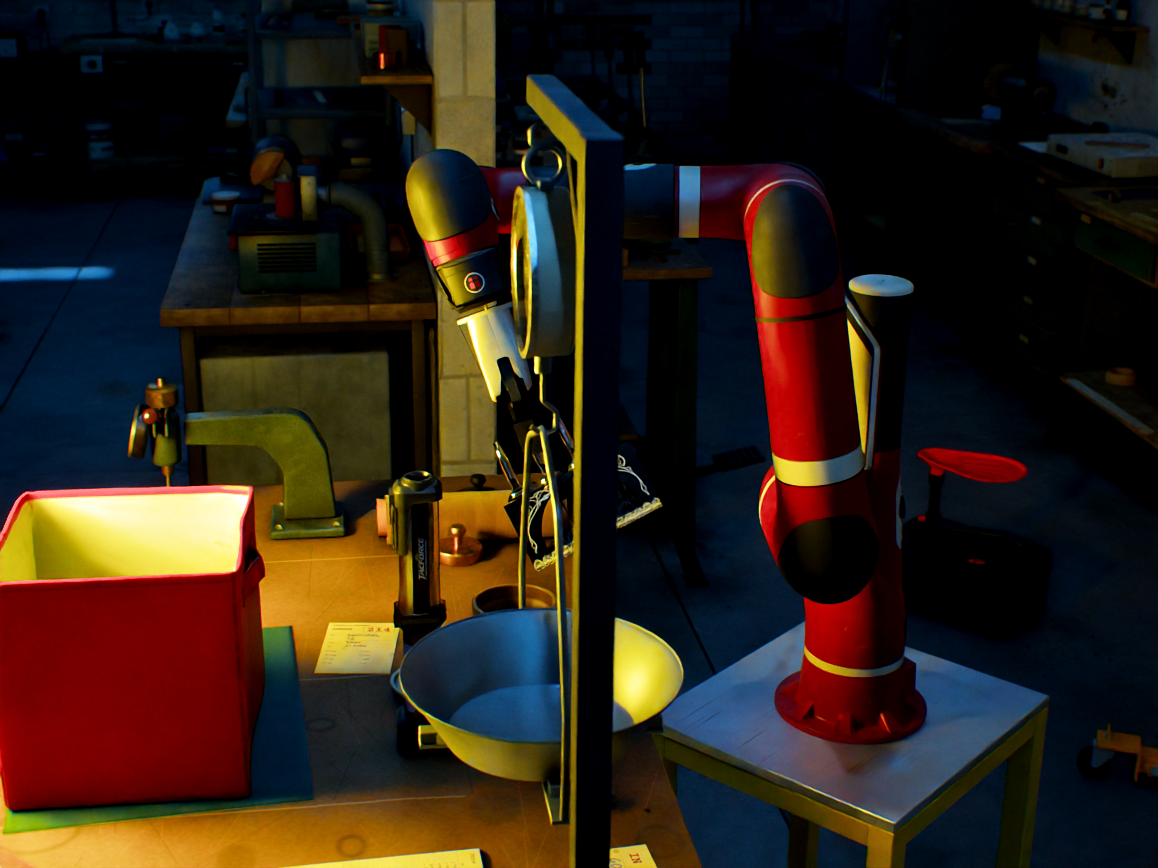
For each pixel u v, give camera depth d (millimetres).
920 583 4302
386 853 1775
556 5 10092
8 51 9110
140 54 9164
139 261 7952
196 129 9335
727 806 3446
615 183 1088
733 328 6965
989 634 4205
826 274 1844
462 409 4045
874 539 1972
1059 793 3513
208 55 9205
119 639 1783
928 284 7740
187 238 4587
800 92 8696
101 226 8681
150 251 8154
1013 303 6125
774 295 1850
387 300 3979
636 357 6539
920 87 7265
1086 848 3318
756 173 1971
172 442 2543
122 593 1766
